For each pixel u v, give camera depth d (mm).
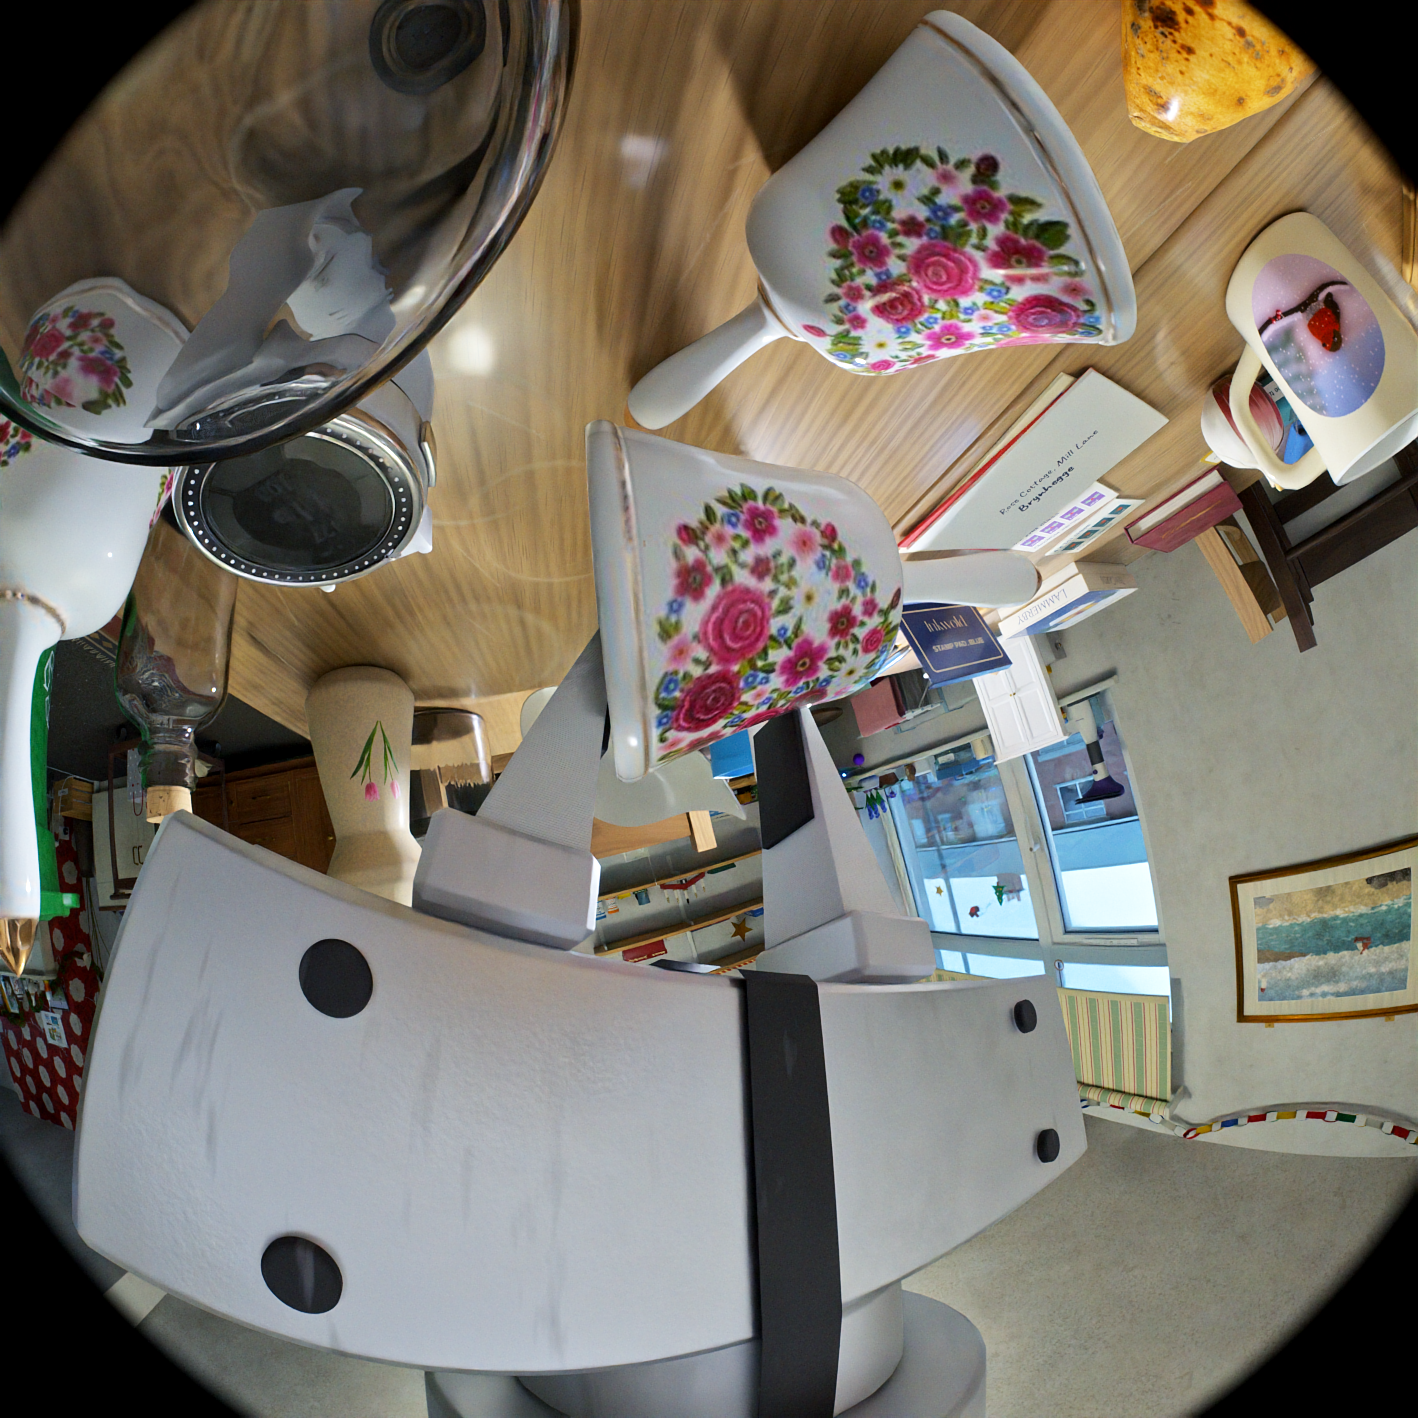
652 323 117
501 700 374
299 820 1896
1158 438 220
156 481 57
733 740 329
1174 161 53
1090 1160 872
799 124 66
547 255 88
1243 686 731
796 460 198
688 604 78
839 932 81
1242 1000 657
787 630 88
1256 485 567
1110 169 65
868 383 160
